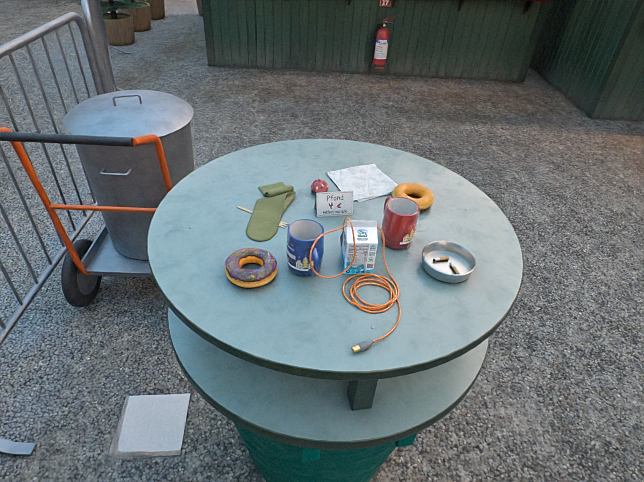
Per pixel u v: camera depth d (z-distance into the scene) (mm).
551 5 5098
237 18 4668
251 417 909
